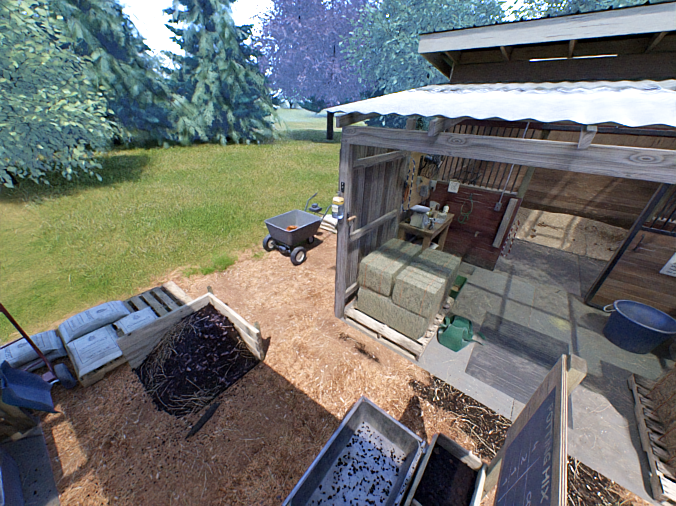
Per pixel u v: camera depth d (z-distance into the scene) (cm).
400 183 345.4
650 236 303.6
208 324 272.8
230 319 281.9
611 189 551.6
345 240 274.8
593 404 242.8
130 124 1389.7
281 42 1568.3
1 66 689.1
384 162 289.3
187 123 1473.7
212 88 1545.7
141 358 259.0
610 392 253.4
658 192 287.3
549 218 619.8
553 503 53.5
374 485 128.9
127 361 252.3
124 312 304.8
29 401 187.2
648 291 322.4
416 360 277.0
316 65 1491.0
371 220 325.8
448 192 434.6
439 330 313.3
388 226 374.4
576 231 570.2
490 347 296.5
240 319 265.6
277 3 1483.8
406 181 349.9
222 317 282.9
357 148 251.5
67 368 244.2
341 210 258.8
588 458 204.4
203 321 278.4
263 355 276.9
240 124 1715.4
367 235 331.0
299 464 195.6
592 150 135.1
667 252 299.9
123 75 1399.6
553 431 67.0
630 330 288.8
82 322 281.8
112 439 206.4
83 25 1156.7
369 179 288.6
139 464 192.8
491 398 245.0
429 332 299.4
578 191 585.2
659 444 204.4
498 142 158.7
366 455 140.6
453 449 130.1
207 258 440.1
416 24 925.7
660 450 200.1
